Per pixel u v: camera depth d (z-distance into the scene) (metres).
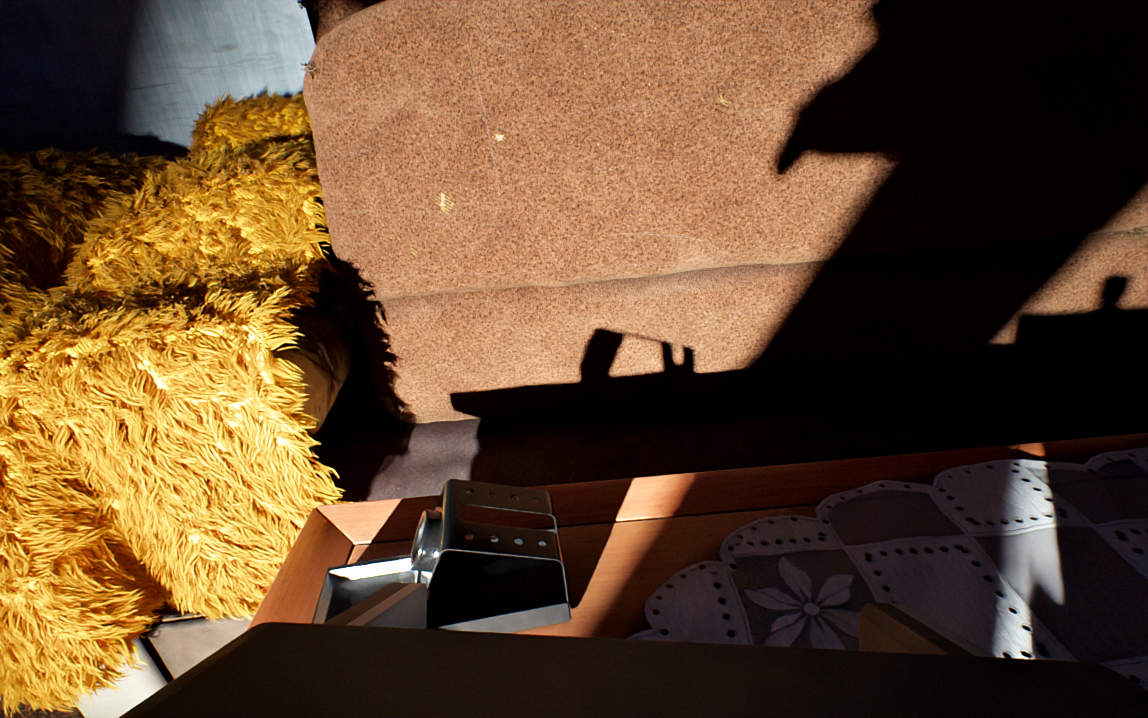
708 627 0.400
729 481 0.537
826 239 0.740
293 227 0.780
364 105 0.704
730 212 0.732
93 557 0.643
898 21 0.674
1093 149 0.713
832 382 0.892
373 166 0.727
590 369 0.828
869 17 0.674
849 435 0.793
